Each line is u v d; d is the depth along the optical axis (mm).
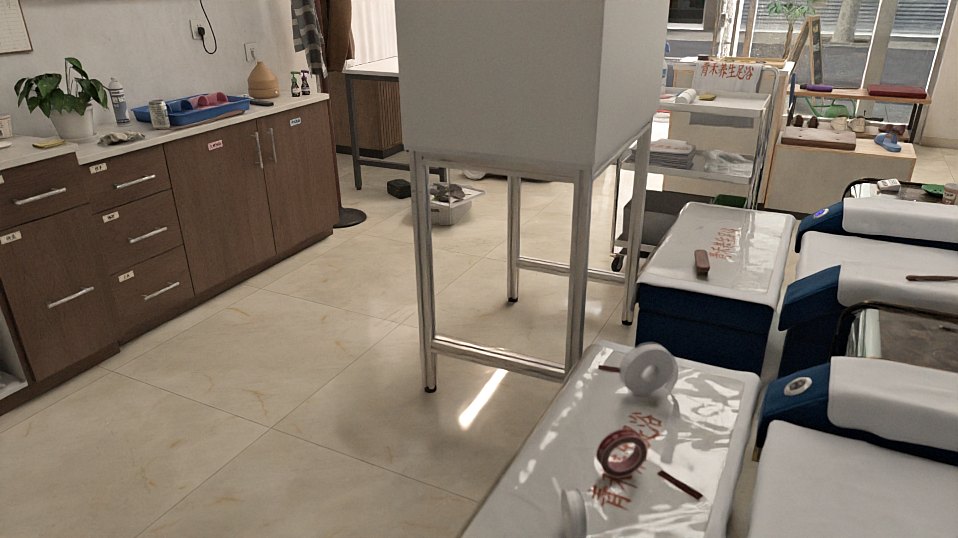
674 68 4015
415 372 2570
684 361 1810
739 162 3230
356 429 2259
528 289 3214
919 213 2498
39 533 1855
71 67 2539
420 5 1860
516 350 2710
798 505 1316
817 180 3912
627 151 5501
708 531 1270
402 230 3931
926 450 1457
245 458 2130
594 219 4077
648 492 1366
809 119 5747
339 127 5387
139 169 2629
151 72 3048
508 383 2499
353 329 2874
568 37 1724
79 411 2360
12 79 2535
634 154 3124
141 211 2671
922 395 1465
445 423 2285
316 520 1891
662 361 1636
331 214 3753
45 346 2379
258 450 2164
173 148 2751
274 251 3396
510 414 2328
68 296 2421
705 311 2228
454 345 2320
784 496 1336
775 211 4090
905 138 5318
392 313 3003
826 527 1260
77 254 2423
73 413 2349
